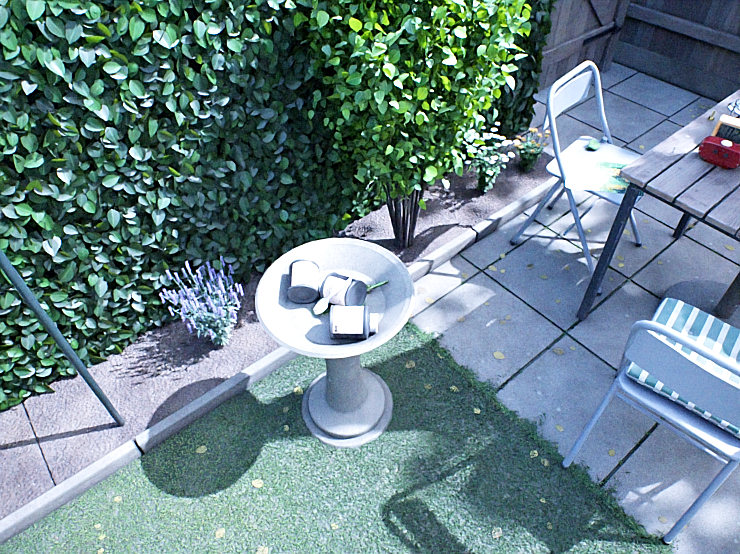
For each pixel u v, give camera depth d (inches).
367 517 65.97
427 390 78.15
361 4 59.62
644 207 105.78
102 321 78.53
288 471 70.39
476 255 97.61
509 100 114.92
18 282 53.22
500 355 82.20
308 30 73.31
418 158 77.46
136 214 72.85
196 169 74.34
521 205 103.91
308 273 59.68
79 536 65.05
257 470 70.58
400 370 80.70
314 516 66.28
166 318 86.43
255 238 90.34
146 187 70.73
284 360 81.58
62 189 63.69
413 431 73.90
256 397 78.27
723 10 123.25
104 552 63.79
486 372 80.20
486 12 61.78
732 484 67.36
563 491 67.28
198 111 68.96
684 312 61.87
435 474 69.59
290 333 56.91
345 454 71.79
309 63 76.19
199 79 67.40
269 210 87.54
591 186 81.90
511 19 64.66
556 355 81.97
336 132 80.02
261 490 68.53
